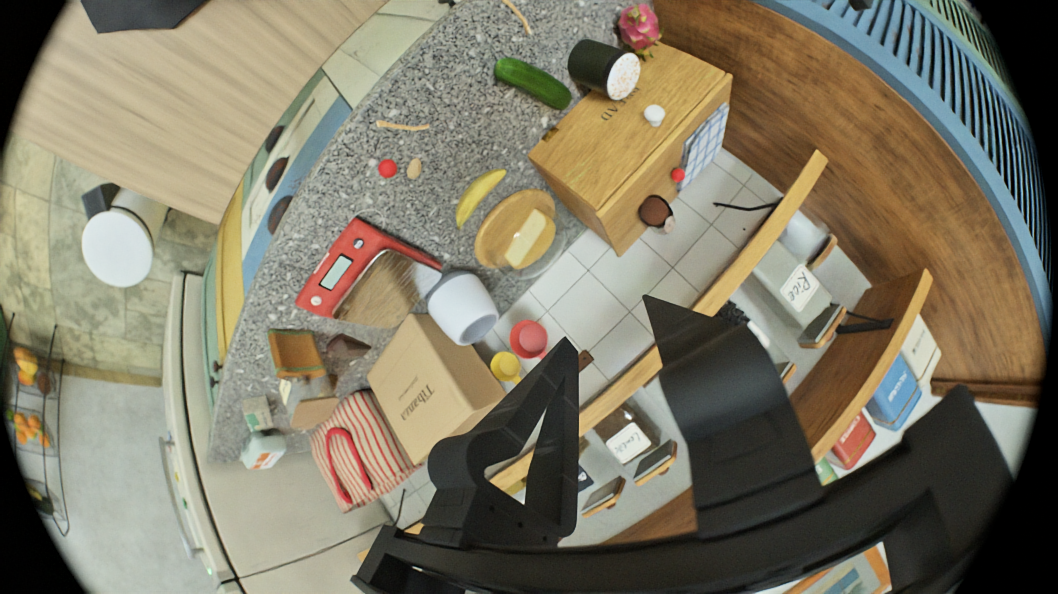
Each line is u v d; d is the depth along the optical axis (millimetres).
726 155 659
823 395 374
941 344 229
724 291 420
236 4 111
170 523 485
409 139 379
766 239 400
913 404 222
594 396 690
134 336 709
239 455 565
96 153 75
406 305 579
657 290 680
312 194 338
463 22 292
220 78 148
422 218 503
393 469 637
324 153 324
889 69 136
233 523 433
